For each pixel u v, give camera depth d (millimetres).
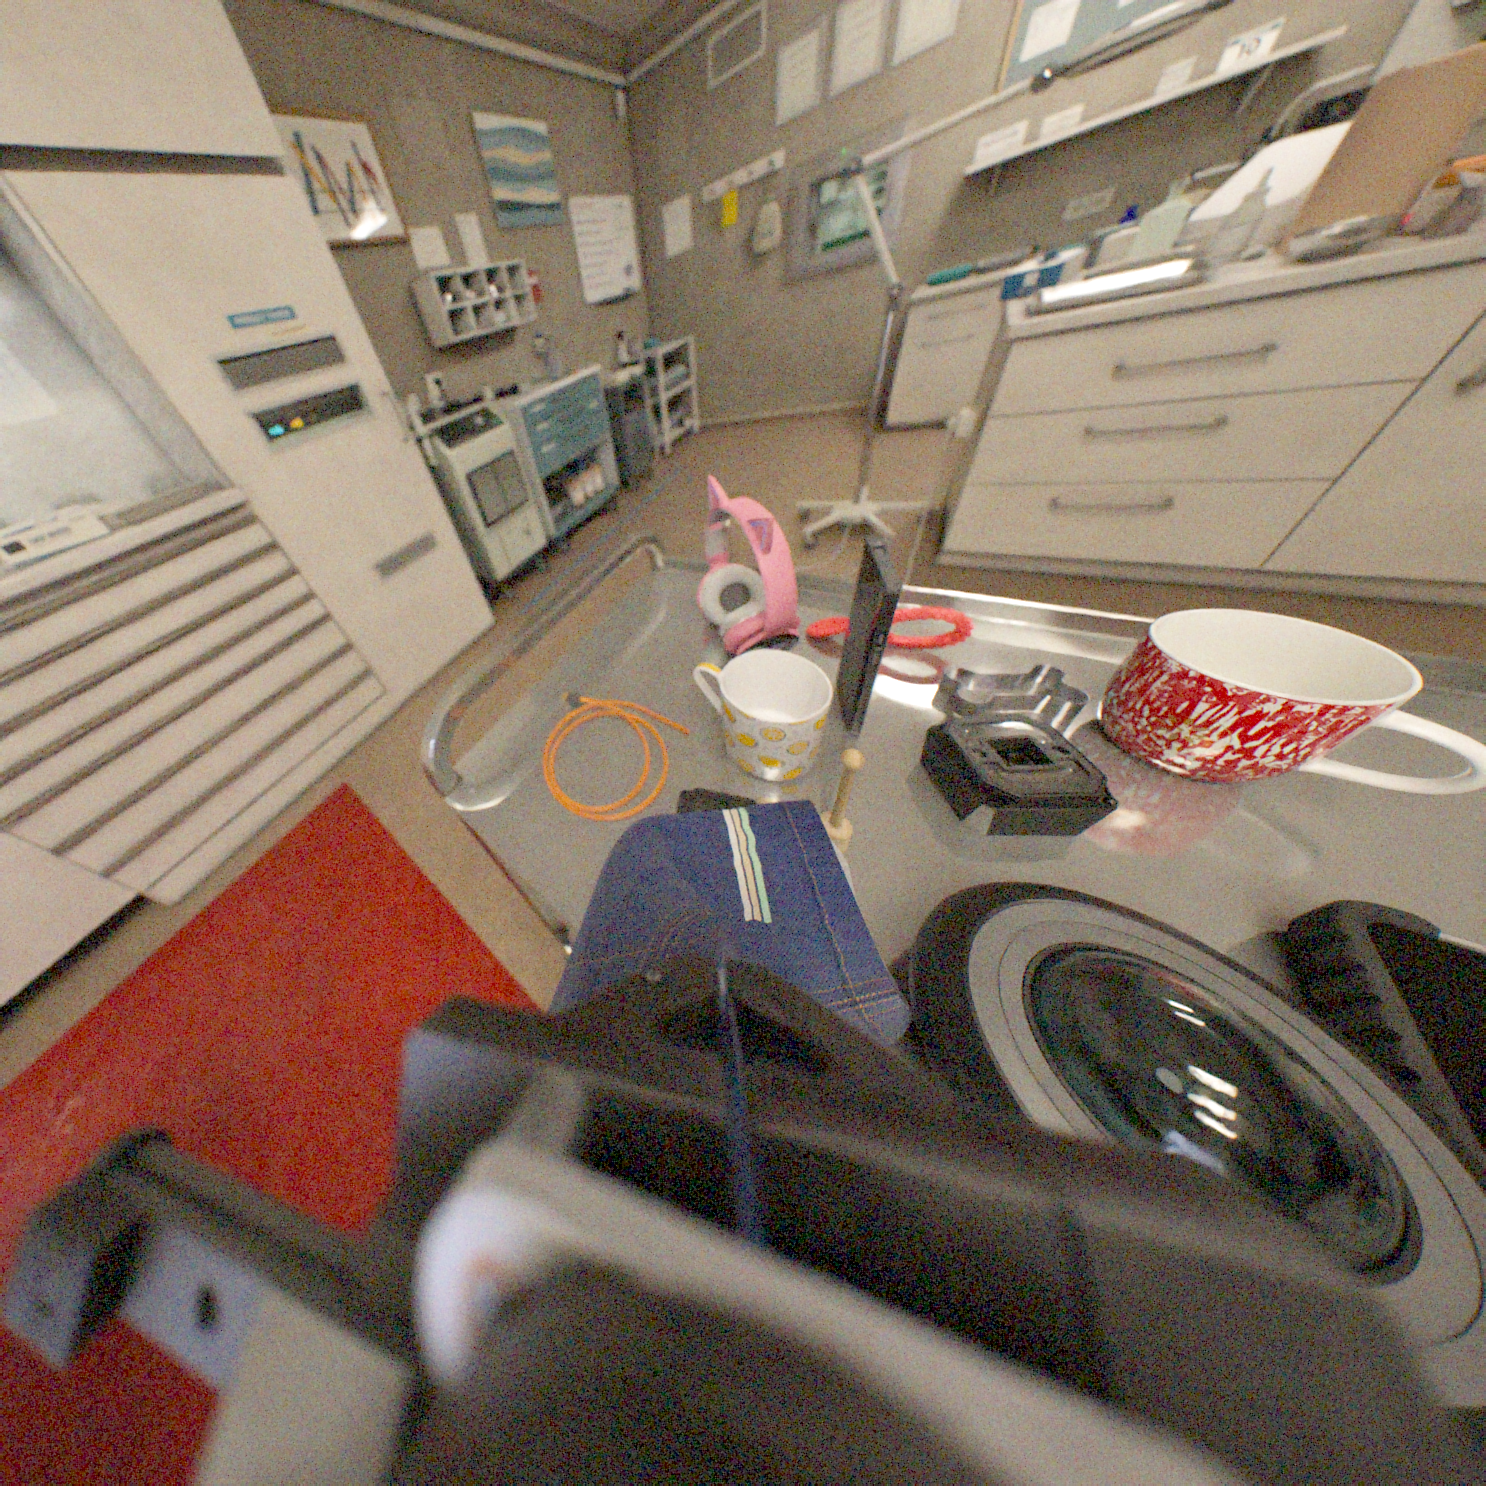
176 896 1250
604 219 2879
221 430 1113
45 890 1027
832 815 278
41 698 958
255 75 1433
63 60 813
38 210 830
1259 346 877
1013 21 1886
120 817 1108
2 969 998
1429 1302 113
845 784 251
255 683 1290
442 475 1733
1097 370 1020
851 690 347
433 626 1774
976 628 410
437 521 1685
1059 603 1253
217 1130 807
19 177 806
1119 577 1260
